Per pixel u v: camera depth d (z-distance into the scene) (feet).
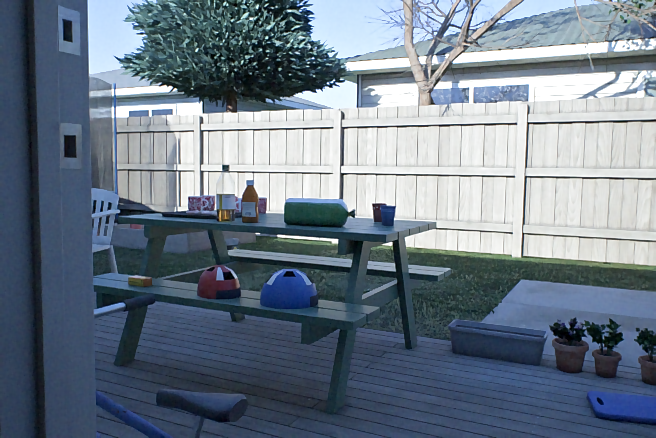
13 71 2.124
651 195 19.874
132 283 8.824
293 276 7.666
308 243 25.254
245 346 10.510
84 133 2.441
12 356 2.179
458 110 22.622
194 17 30.482
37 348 2.263
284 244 24.866
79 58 2.376
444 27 31.848
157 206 29.820
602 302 14.551
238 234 24.617
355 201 24.893
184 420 7.383
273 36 30.946
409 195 23.772
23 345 2.217
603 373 9.157
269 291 7.565
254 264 12.477
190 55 28.917
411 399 8.177
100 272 17.443
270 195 26.880
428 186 23.382
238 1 30.910
